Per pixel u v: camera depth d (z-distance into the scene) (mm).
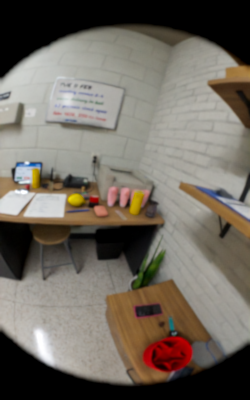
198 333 366
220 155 485
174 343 303
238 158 402
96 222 634
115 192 772
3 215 426
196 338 338
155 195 989
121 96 844
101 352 435
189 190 313
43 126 765
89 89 728
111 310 468
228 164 452
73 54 462
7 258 578
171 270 749
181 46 476
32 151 822
